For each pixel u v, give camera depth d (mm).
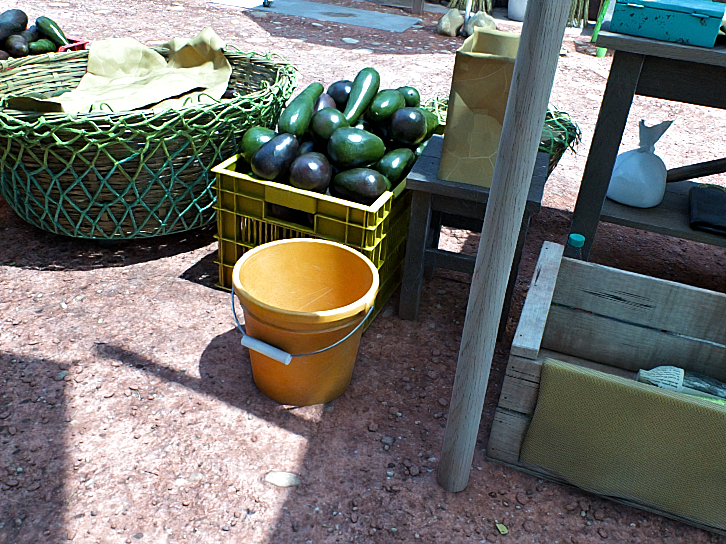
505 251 897
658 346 1359
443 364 1399
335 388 1266
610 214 1592
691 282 1754
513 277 1392
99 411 1218
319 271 1349
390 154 1534
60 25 3457
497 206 867
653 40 1321
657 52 1317
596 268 1329
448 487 1119
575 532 1075
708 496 1050
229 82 2034
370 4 4485
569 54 3726
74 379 1284
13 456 1120
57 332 1397
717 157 2541
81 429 1178
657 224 1566
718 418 994
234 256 1517
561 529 1078
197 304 1515
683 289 1289
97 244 1691
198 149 1521
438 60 3420
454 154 1312
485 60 1219
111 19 3622
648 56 1370
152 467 1124
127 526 1026
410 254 1433
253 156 1389
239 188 1427
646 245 1909
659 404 1015
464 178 1329
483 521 1080
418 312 1552
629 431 1045
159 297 1528
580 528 1083
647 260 1837
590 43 3964
